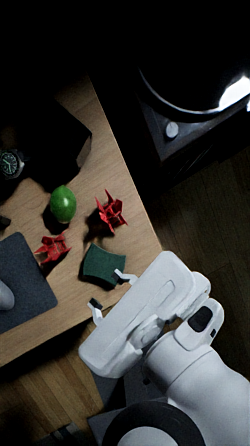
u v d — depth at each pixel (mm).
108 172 547
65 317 667
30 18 454
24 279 631
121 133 589
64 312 662
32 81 496
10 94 504
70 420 1662
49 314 665
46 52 480
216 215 1208
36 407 1632
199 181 1160
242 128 837
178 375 317
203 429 311
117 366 378
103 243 599
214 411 296
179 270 351
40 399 1609
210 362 315
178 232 1239
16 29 459
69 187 559
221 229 1230
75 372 1533
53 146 508
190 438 232
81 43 573
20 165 495
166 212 1209
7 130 525
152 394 1560
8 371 1542
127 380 1367
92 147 532
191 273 346
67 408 1629
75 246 603
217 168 1140
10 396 1607
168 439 228
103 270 595
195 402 310
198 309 324
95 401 1604
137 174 625
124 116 573
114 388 1552
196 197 1184
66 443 1726
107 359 396
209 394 300
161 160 548
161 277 363
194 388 311
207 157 1046
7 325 676
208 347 330
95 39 529
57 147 493
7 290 626
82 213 577
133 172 673
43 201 570
